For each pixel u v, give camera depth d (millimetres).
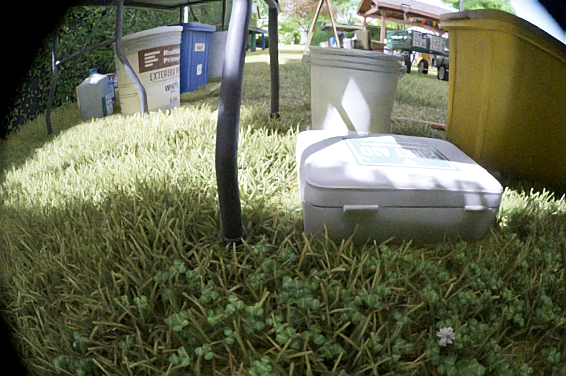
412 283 293
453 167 387
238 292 310
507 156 537
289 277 276
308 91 1254
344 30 6168
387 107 636
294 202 467
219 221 374
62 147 626
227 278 318
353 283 280
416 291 287
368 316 253
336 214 345
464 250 318
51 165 525
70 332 189
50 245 297
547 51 353
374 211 341
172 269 266
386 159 388
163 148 553
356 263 343
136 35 737
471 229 382
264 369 196
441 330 205
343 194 332
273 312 257
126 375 185
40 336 188
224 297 294
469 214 362
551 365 188
